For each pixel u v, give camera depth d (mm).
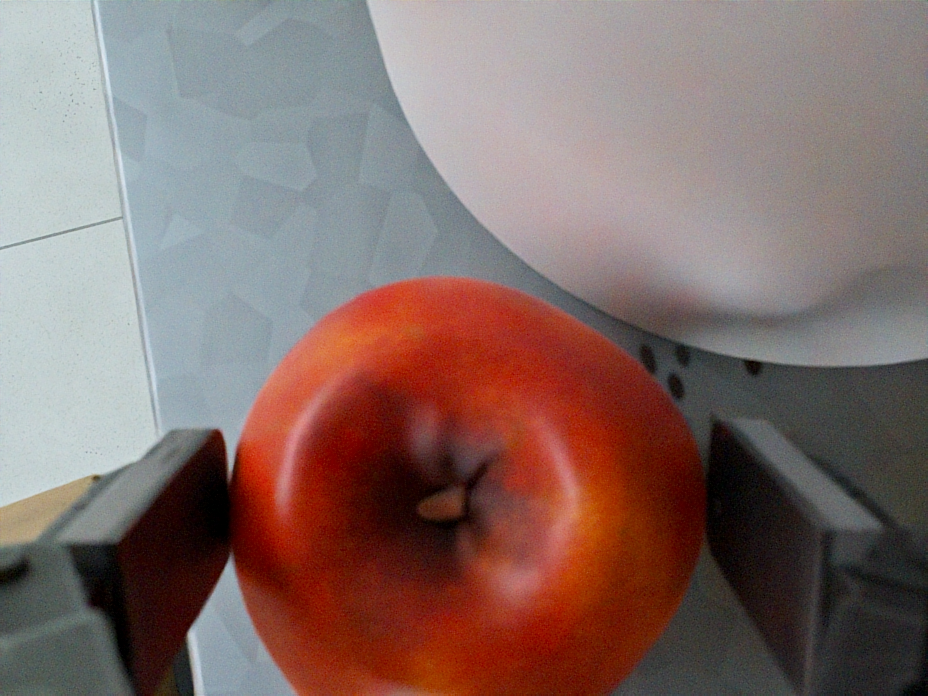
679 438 107
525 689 93
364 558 99
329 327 111
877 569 72
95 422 1026
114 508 88
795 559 88
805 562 86
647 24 70
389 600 96
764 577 98
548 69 88
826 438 154
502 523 101
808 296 112
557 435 98
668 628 148
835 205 84
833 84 66
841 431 154
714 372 158
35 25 1165
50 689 50
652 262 121
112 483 105
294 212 170
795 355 146
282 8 182
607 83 83
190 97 178
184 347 165
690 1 65
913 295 105
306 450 99
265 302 166
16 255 1085
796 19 60
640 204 104
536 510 99
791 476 94
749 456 102
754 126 76
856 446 153
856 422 154
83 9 1166
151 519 90
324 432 100
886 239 89
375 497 102
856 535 82
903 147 70
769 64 67
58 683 51
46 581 72
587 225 122
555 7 77
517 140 112
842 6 57
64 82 1141
